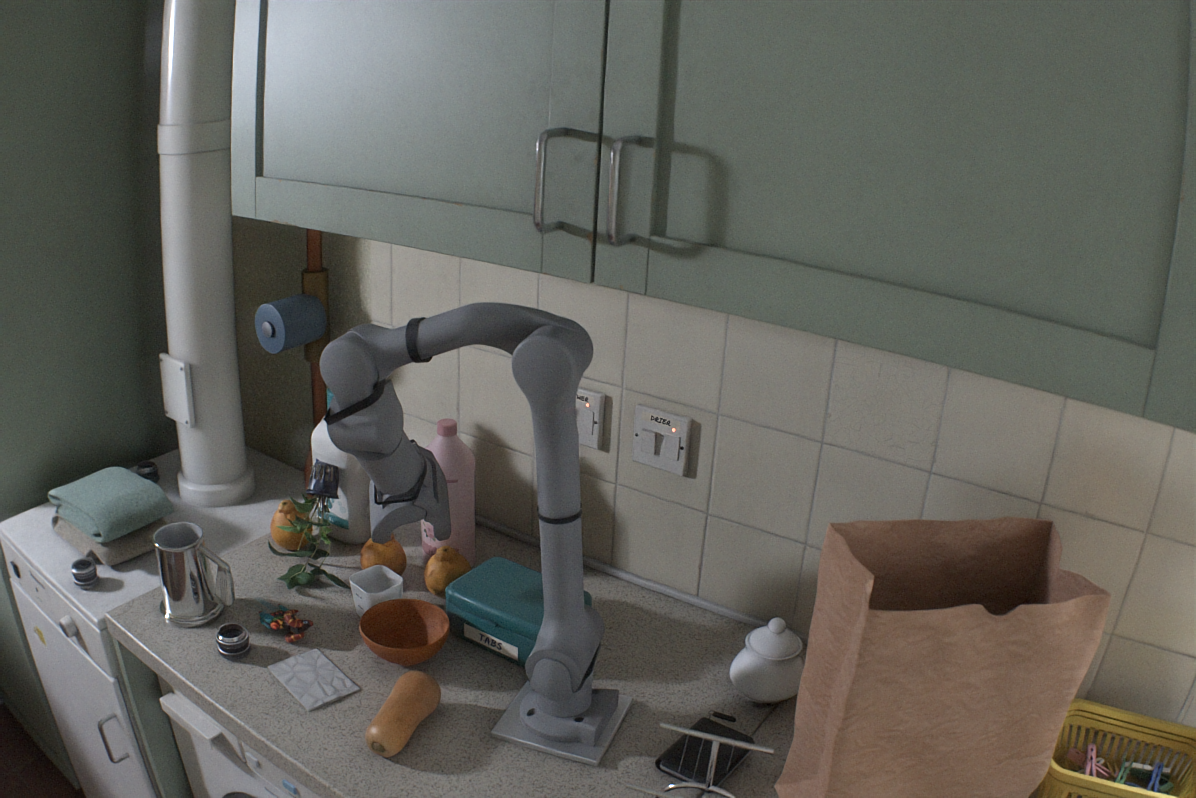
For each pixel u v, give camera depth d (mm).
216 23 1374
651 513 1403
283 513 1441
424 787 1001
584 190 941
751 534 1320
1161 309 675
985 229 746
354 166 1115
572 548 1030
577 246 964
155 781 1412
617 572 1458
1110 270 693
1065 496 1057
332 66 1093
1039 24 665
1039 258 726
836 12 759
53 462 1652
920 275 790
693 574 1393
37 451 1612
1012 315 746
